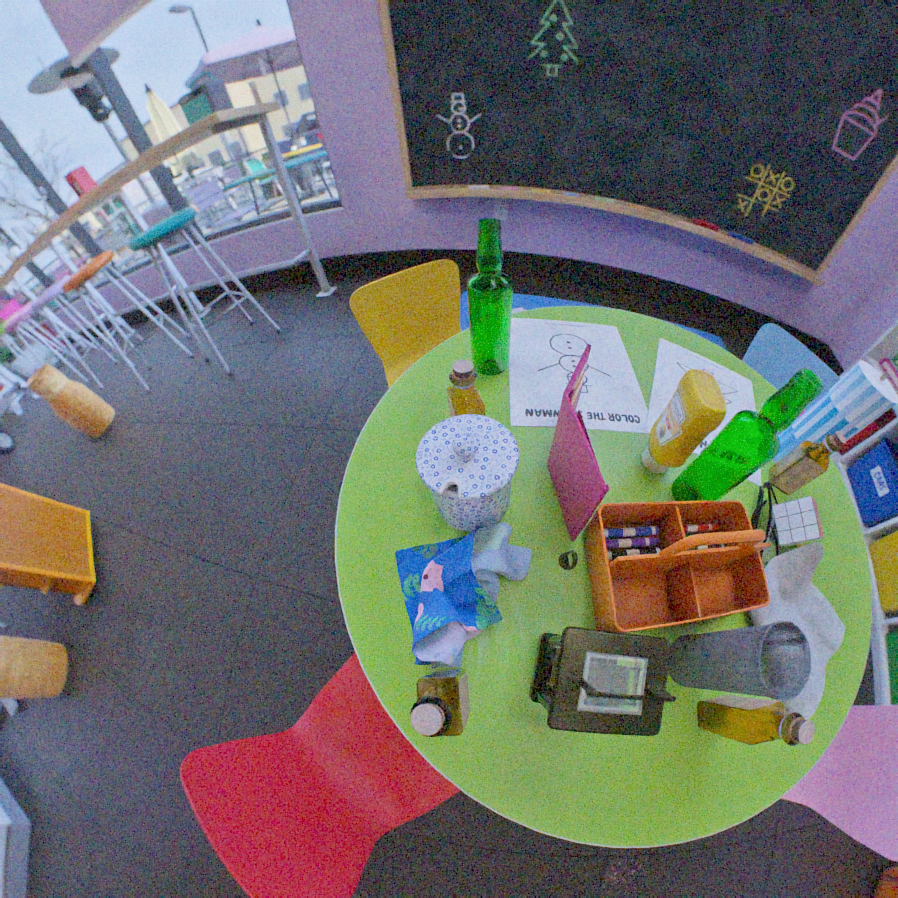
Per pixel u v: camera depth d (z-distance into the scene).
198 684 0.692
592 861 0.544
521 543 0.356
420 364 0.473
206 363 1.307
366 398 1.125
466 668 0.302
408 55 0.522
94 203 0.556
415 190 1.072
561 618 0.323
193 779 0.217
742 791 0.233
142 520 0.912
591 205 0.993
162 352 1.427
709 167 0.750
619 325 0.533
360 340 1.284
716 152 0.685
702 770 0.249
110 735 0.567
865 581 0.329
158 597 0.792
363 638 0.311
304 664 0.749
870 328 0.939
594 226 1.168
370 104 0.697
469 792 0.250
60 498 0.957
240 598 0.813
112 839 0.409
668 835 0.221
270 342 1.331
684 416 0.292
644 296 1.459
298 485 0.973
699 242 1.085
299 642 0.773
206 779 0.231
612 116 0.679
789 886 0.429
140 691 0.652
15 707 0.482
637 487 0.387
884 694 0.608
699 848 0.533
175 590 0.807
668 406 0.330
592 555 0.325
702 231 0.956
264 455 1.026
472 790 0.251
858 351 1.043
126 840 0.423
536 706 0.287
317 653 0.764
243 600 0.811
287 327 1.380
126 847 0.412
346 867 0.264
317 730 0.431
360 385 1.156
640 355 0.496
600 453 0.406
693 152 0.718
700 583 0.332
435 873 0.531
